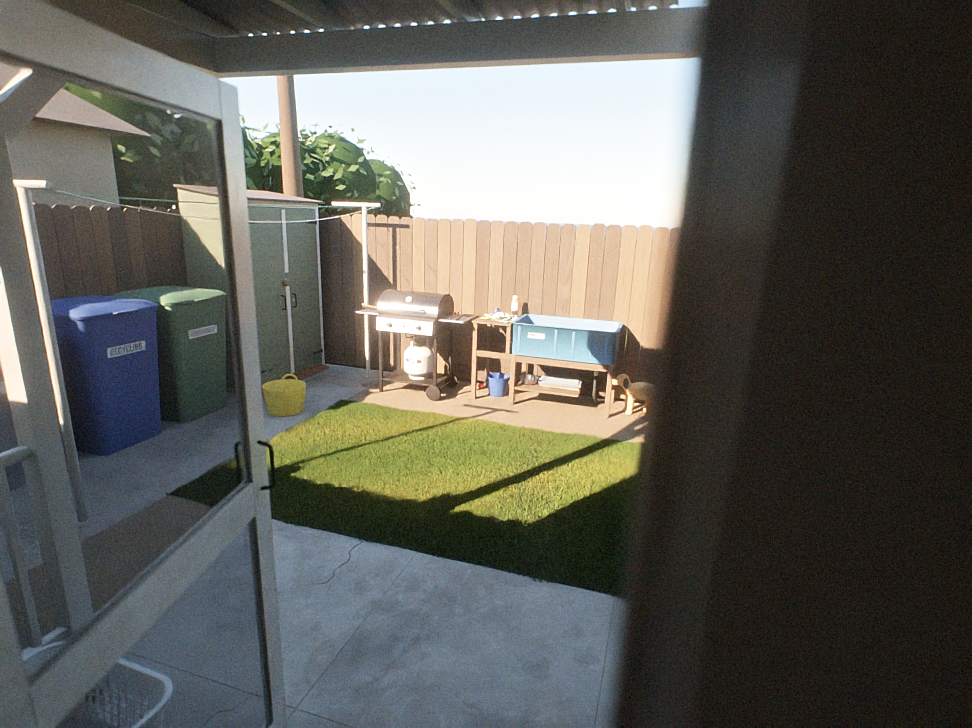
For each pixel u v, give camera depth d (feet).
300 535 10.121
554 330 16.512
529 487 12.136
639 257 17.081
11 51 2.470
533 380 17.614
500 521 10.839
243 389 4.691
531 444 14.583
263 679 5.463
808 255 0.359
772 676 0.438
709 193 0.527
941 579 0.383
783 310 0.371
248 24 8.254
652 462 0.607
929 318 0.348
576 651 7.646
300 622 7.989
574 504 11.473
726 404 0.403
